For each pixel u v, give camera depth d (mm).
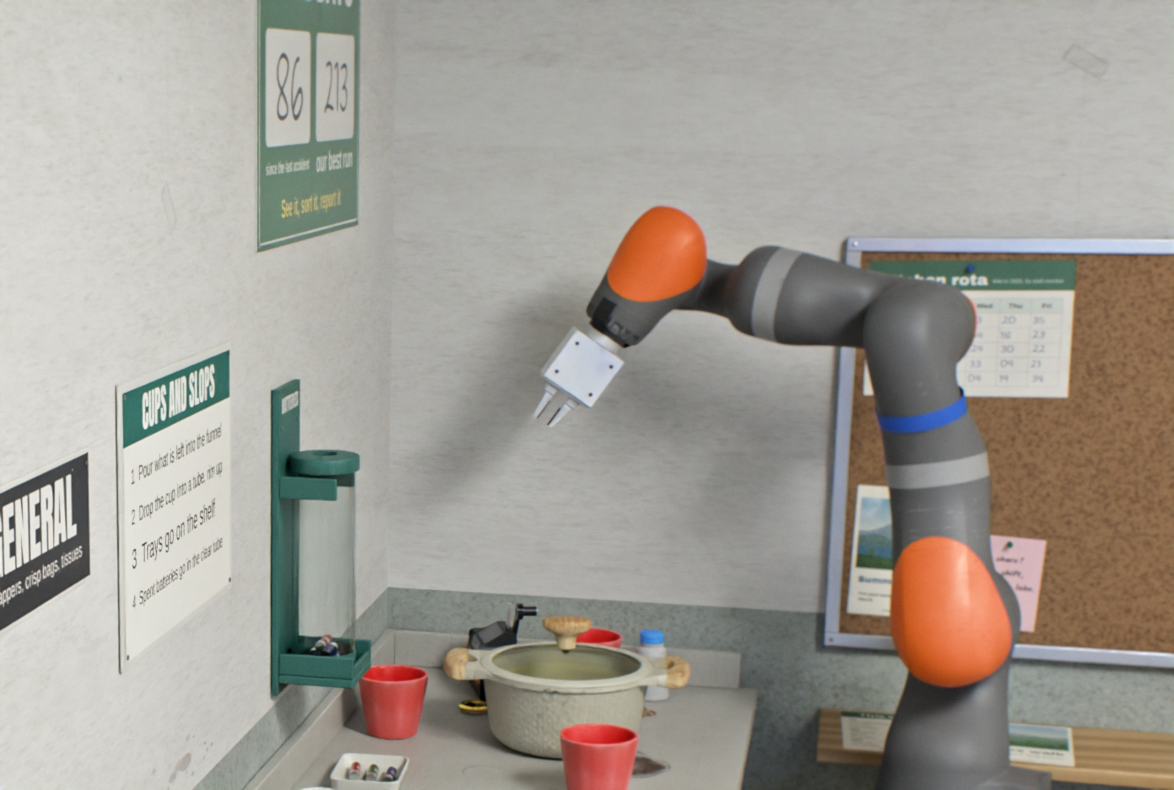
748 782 3656
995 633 3000
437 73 3578
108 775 2390
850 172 3404
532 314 3610
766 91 3420
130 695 2448
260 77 2803
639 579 3644
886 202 3397
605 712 3186
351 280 3382
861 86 3373
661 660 3285
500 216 3593
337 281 3293
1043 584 3424
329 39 3143
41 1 2066
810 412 3499
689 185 3486
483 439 3680
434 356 3677
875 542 3492
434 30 3565
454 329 3657
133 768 2473
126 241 2344
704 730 3368
